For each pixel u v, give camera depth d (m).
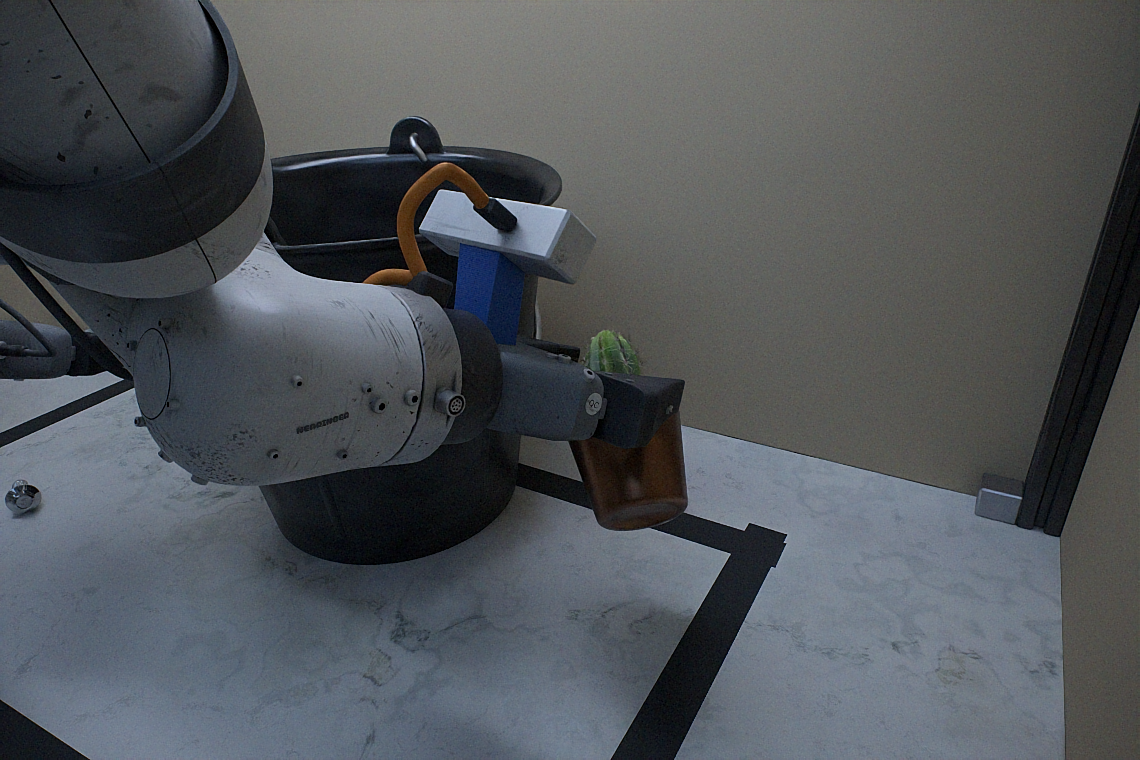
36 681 0.486
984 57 0.500
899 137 0.545
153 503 0.656
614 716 0.450
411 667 0.487
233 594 0.552
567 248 0.325
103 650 0.508
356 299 0.284
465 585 0.553
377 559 0.572
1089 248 0.516
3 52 0.162
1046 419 0.566
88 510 0.649
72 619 0.534
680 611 0.524
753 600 0.530
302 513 0.555
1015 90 0.500
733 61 0.579
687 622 0.514
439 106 0.729
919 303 0.586
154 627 0.525
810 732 0.436
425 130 0.663
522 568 0.568
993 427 0.598
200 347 0.240
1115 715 0.347
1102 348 0.516
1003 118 0.509
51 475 0.700
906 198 0.560
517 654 0.494
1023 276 0.543
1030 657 0.479
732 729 0.439
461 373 0.308
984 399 0.593
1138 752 0.307
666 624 0.513
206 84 0.194
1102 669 0.385
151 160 0.186
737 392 0.700
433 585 0.554
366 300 0.288
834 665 0.478
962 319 0.576
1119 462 0.449
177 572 0.575
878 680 0.467
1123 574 0.387
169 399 0.241
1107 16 0.461
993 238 0.542
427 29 0.700
